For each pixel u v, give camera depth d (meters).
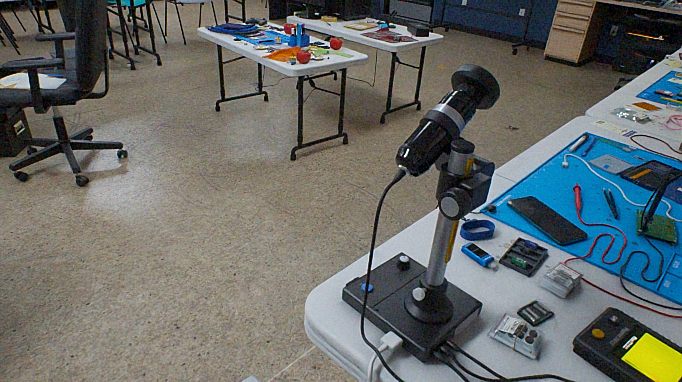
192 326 1.730
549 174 1.034
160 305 1.811
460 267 0.738
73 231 2.183
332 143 3.206
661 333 0.637
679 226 0.877
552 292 0.694
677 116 1.426
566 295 0.684
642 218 0.812
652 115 1.438
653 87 1.707
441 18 6.552
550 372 0.570
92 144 2.712
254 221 2.343
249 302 1.855
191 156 2.915
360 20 3.897
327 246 2.201
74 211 2.324
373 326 0.620
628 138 1.258
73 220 2.258
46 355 1.577
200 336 1.691
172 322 1.740
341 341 0.596
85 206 2.368
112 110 3.490
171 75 4.298
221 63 3.436
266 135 3.257
